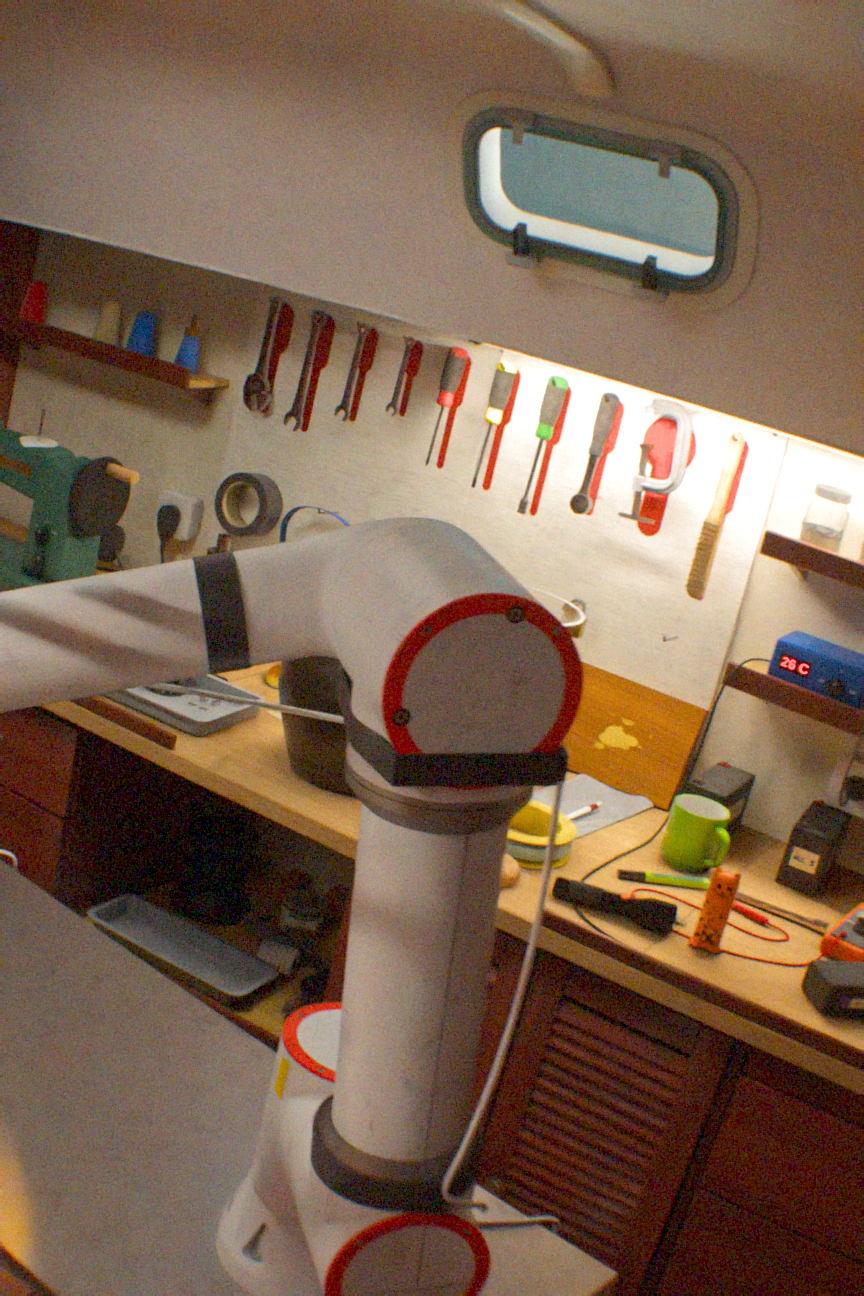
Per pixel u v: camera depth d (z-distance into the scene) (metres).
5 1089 1.347
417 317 2.309
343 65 2.074
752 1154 1.886
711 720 2.461
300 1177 1.074
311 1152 1.026
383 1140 0.983
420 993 0.942
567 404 2.484
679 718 2.447
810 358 1.991
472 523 2.608
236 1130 1.374
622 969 1.915
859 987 1.885
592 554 2.505
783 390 2.047
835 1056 1.786
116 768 2.466
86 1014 1.496
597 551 2.500
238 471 2.836
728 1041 1.883
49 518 2.644
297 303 2.713
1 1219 1.180
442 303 2.266
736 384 2.083
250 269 2.424
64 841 2.417
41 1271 1.135
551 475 2.519
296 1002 2.358
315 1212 1.025
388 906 0.929
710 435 2.370
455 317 2.270
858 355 1.948
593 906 2.034
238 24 2.115
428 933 0.927
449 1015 0.953
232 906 2.628
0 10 2.326
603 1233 2.023
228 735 2.336
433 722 0.859
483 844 0.917
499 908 1.992
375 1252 0.991
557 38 1.725
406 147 2.113
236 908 2.632
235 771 2.214
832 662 2.226
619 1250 2.013
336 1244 0.992
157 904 2.633
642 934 2.004
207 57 2.185
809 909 2.196
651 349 2.121
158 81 2.263
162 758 2.241
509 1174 2.082
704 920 1.982
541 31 1.704
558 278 2.126
